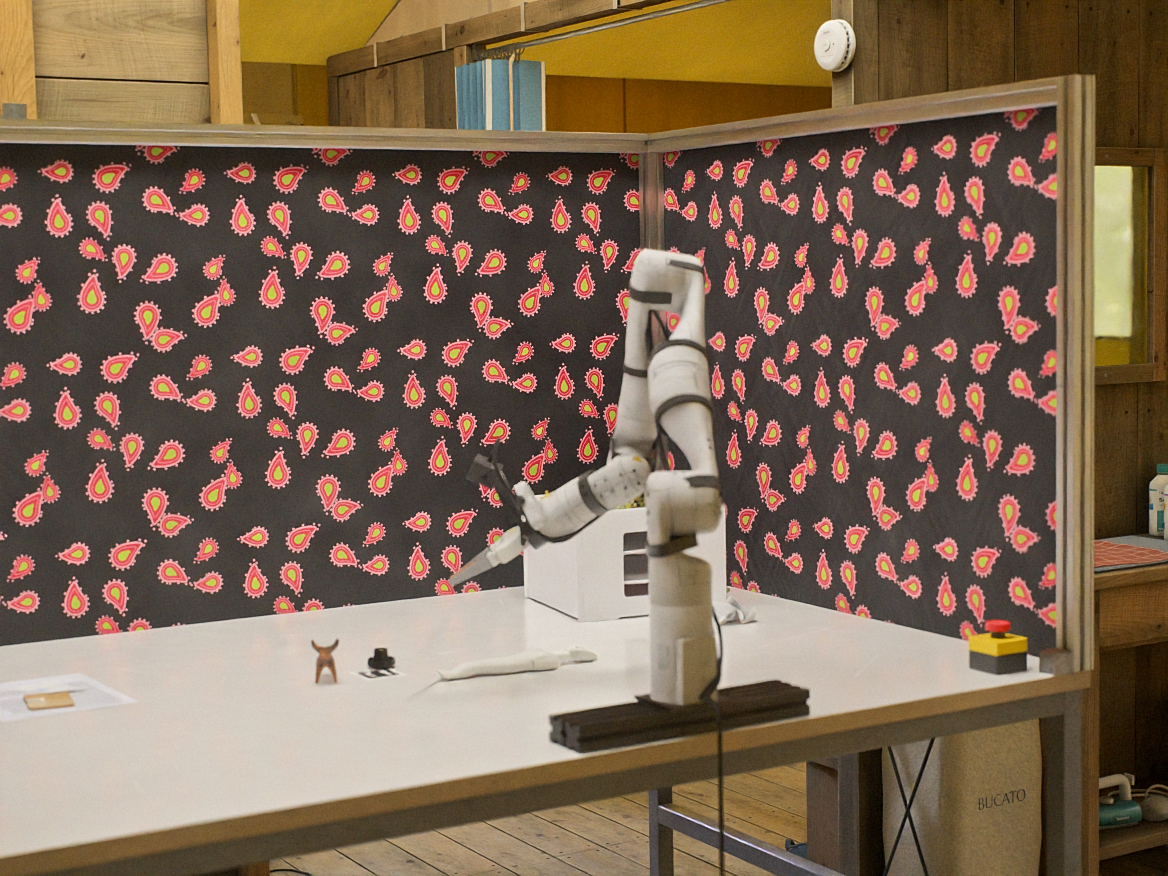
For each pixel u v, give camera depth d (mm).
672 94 6881
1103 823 4090
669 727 2684
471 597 3898
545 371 4018
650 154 4071
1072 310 3015
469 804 2522
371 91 5871
